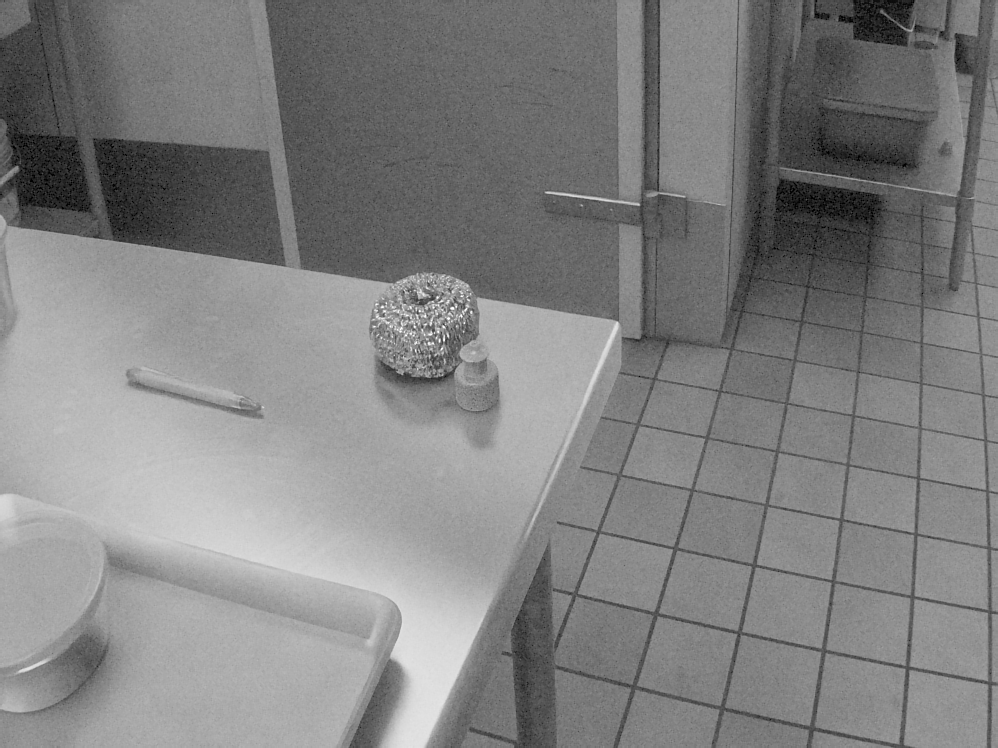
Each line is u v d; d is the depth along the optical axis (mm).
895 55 2752
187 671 564
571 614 1810
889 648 1685
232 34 2484
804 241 2765
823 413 2192
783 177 2585
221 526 663
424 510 665
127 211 2899
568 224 2342
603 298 2400
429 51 2263
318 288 888
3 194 2593
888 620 1733
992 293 2518
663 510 1998
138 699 549
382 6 2250
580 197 2288
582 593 1847
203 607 603
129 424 754
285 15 2349
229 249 2817
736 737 1581
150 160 2774
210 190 2743
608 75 2138
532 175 2317
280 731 531
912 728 1552
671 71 2131
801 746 1553
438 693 552
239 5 2436
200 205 2781
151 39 2581
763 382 2291
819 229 2813
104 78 2702
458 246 2480
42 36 2715
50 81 2782
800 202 2941
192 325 856
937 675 1627
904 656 1667
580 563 1905
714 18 2042
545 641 926
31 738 526
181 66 2587
